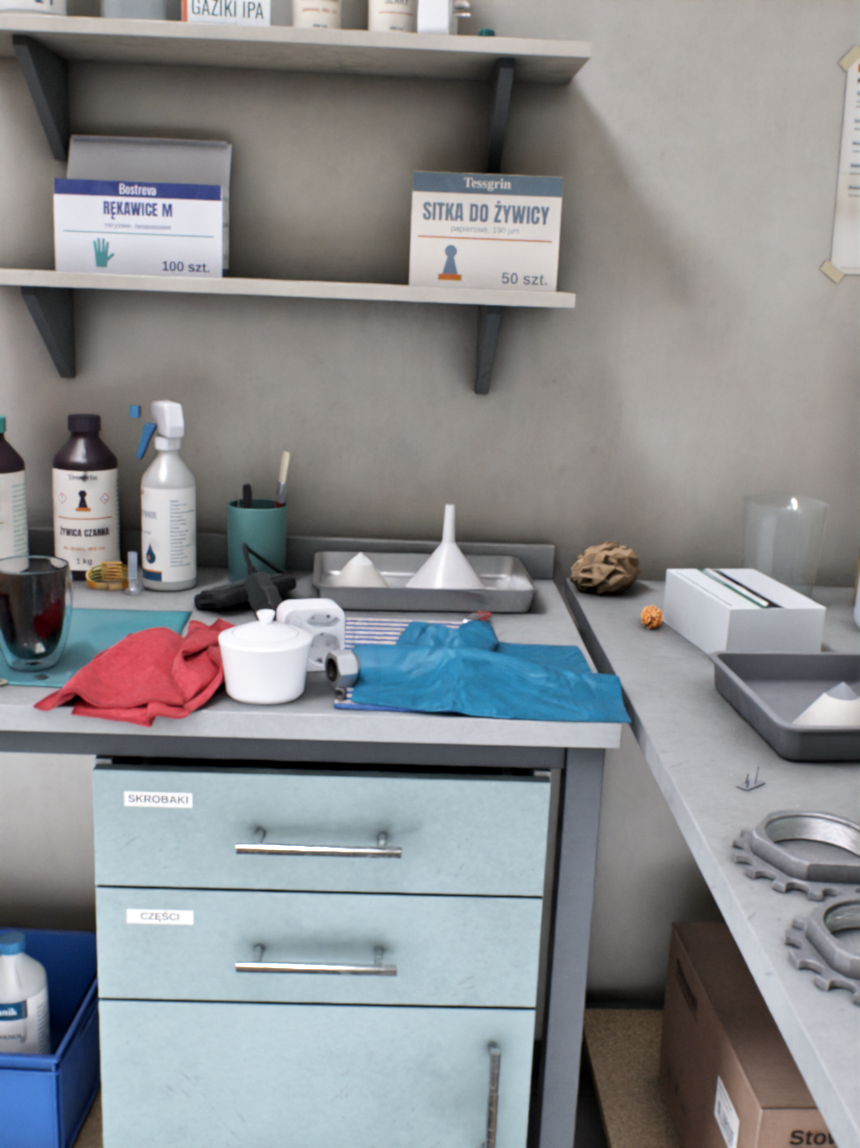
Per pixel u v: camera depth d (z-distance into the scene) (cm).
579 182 173.2
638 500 184.4
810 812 99.5
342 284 154.4
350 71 166.7
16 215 172.2
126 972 131.5
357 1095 135.9
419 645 135.7
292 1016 133.4
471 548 181.8
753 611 143.9
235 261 174.5
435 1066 135.3
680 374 180.1
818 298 178.0
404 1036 134.3
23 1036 159.7
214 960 131.5
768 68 170.3
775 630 145.1
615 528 185.3
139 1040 133.5
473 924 131.3
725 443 182.7
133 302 175.5
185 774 126.3
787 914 87.8
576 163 172.6
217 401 179.2
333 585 167.3
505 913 131.1
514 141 171.7
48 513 182.4
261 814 127.6
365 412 180.1
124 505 182.4
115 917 129.9
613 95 170.6
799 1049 74.7
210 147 167.6
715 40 169.2
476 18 167.7
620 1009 195.2
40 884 196.7
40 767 191.9
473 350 178.4
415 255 165.5
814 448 183.3
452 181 163.0
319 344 177.6
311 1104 136.1
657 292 177.2
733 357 179.7
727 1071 146.7
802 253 176.4
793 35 169.4
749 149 172.8
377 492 183.0
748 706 124.7
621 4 167.8
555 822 196.6
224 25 146.7
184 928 130.5
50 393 178.2
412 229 164.7
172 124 169.9
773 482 184.3
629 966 203.1
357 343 177.7
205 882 129.3
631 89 170.5
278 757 128.5
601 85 170.2
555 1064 137.3
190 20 154.0
